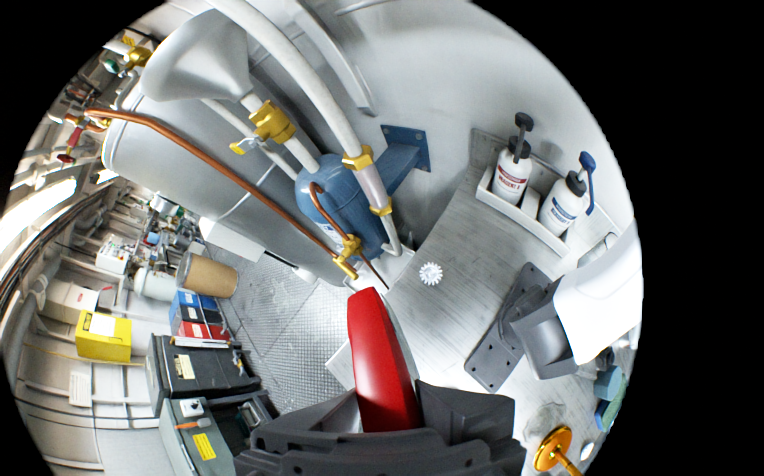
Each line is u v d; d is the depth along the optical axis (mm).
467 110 150
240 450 1222
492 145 161
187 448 603
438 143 270
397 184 348
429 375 228
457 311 229
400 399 83
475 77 83
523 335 96
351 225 312
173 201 378
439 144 270
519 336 102
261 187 390
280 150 357
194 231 3257
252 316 1809
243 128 230
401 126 295
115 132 122
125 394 851
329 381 1225
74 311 686
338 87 272
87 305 833
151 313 1775
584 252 91
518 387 144
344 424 76
